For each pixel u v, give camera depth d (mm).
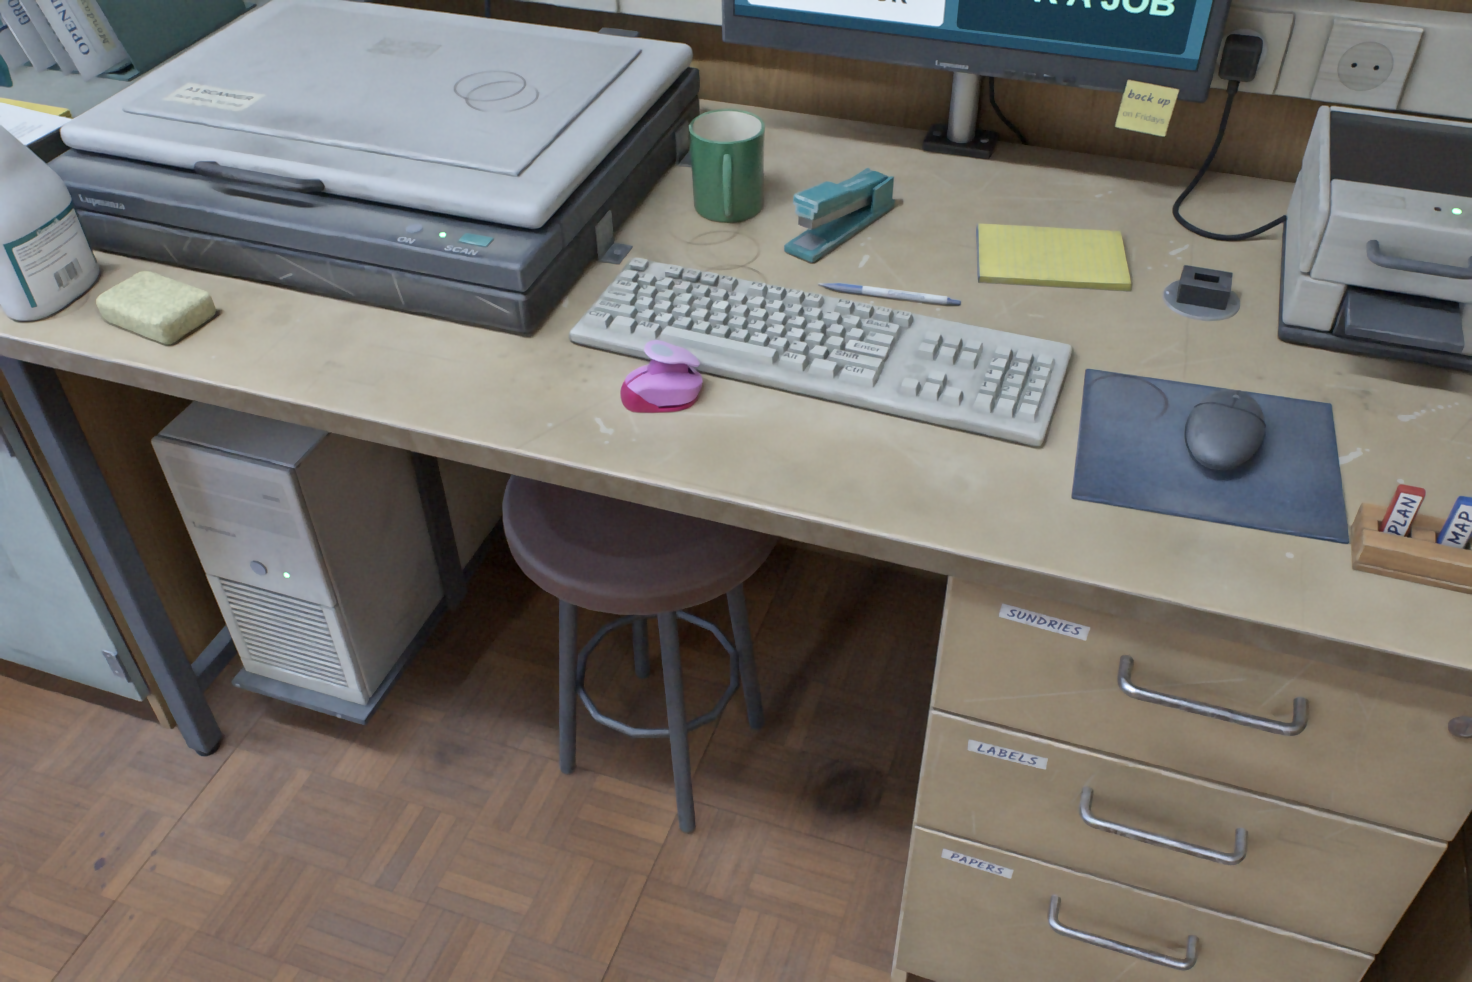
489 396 1118
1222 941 1181
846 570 2001
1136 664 990
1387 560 928
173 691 1644
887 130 1504
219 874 1605
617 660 1866
